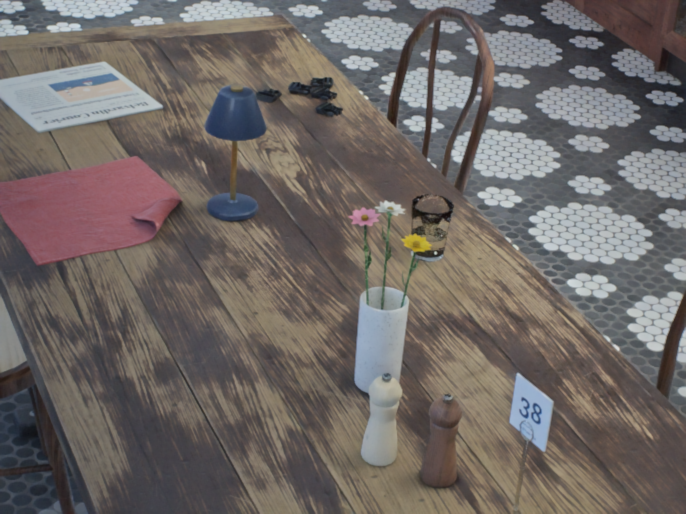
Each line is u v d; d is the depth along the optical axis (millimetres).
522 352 2399
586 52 5710
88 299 2449
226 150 2976
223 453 2113
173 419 2175
